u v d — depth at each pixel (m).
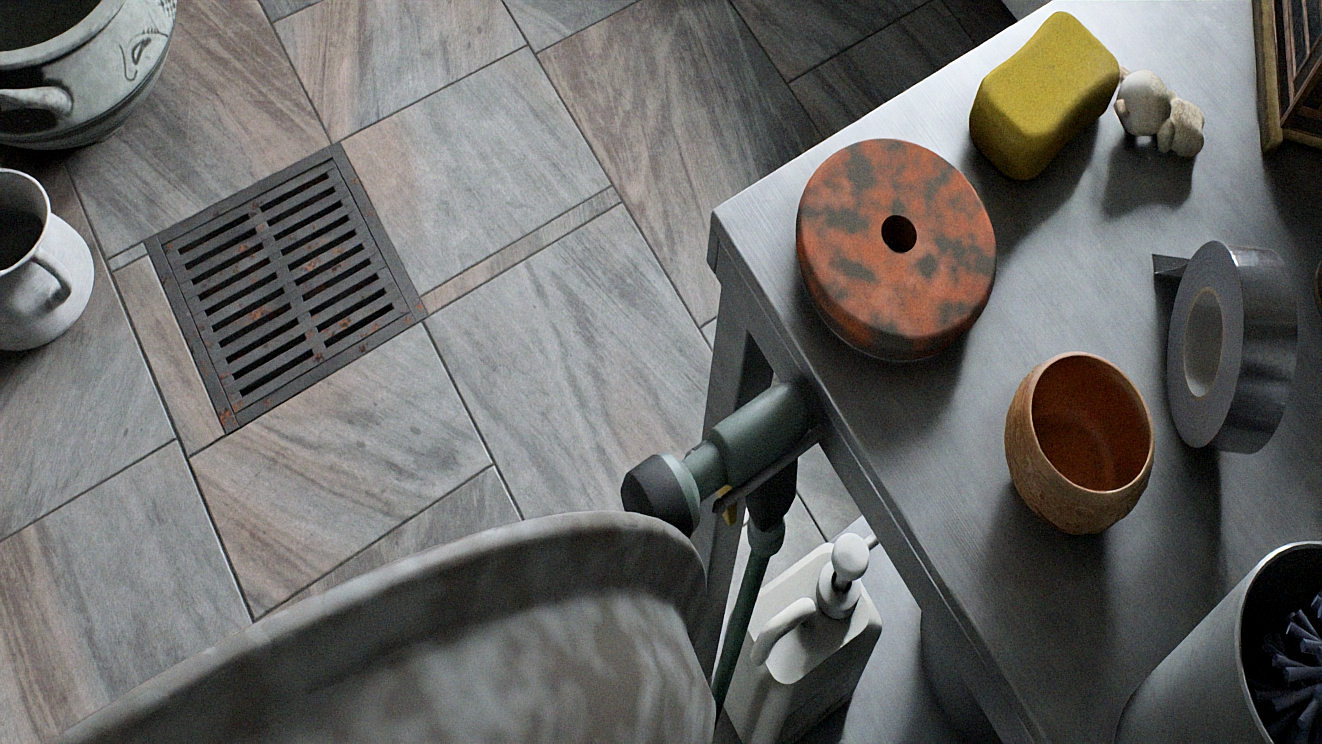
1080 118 0.825
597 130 1.909
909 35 2.086
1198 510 0.737
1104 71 0.828
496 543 0.318
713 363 0.899
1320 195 0.861
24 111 1.555
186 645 1.488
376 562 1.565
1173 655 0.621
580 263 1.800
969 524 0.713
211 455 1.597
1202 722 0.562
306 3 1.940
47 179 1.740
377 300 1.728
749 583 0.939
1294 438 0.769
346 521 1.583
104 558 1.520
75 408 1.599
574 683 0.334
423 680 0.302
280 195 1.781
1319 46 0.826
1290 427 0.772
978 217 0.776
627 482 0.702
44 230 1.515
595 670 0.343
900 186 0.779
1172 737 0.591
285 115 1.842
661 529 0.391
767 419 0.729
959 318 0.741
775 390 0.742
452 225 1.798
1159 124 0.836
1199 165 0.857
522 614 0.332
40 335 1.569
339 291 1.726
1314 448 0.768
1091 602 0.702
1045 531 0.717
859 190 0.773
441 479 1.625
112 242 1.711
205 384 1.638
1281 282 0.689
